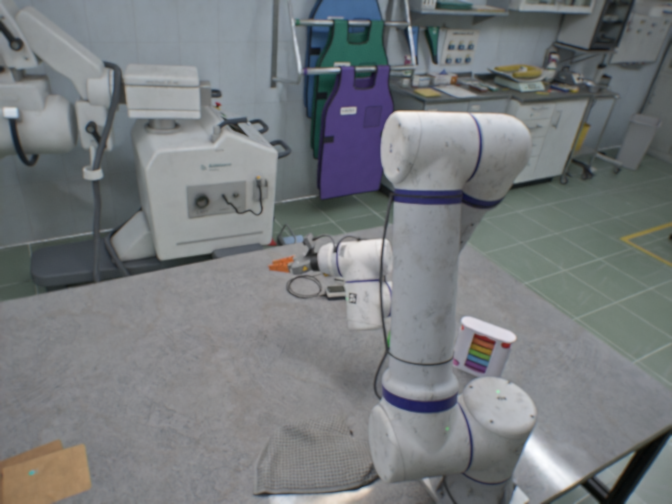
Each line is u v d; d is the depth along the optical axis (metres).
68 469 1.186
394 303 1.018
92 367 1.460
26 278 2.936
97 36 2.861
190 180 2.560
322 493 1.198
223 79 3.343
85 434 1.272
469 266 2.122
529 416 1.062
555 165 4.765
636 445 1.411
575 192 4.818
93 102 2.418
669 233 4.252
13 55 2.237
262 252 2.063
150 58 3.056
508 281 2.053
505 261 3.610
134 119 3.187
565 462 1.337
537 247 3.830
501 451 1.057
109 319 1.638
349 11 3.411
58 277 2.666
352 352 1.615
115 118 3.128
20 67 2.268
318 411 1.403
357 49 3.427
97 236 2.599
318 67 3.351
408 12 3.540
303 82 3.644
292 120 3.754
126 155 3.274
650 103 5.888
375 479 1.242
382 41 3.494
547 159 4.654
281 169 3.921
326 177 3.665
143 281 1.825
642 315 3.205
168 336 1.598
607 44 4.521
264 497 1.176
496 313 1.862
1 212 3.070
